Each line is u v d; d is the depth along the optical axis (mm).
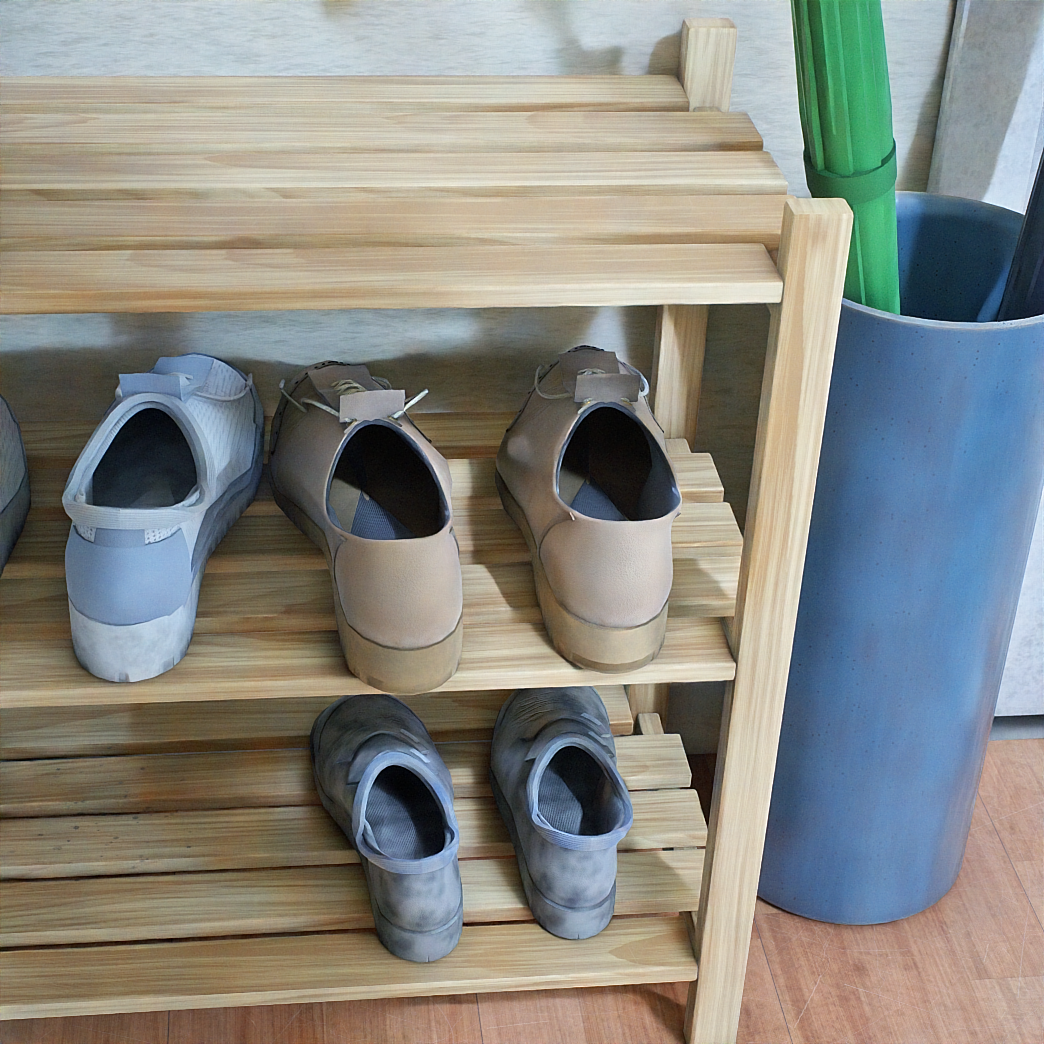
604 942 1201
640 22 1178
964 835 1335
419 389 1294
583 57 1186
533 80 1158
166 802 1297
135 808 1297
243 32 1153
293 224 975
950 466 1130
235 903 1216
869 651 1203
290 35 1157
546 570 1072
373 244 972
